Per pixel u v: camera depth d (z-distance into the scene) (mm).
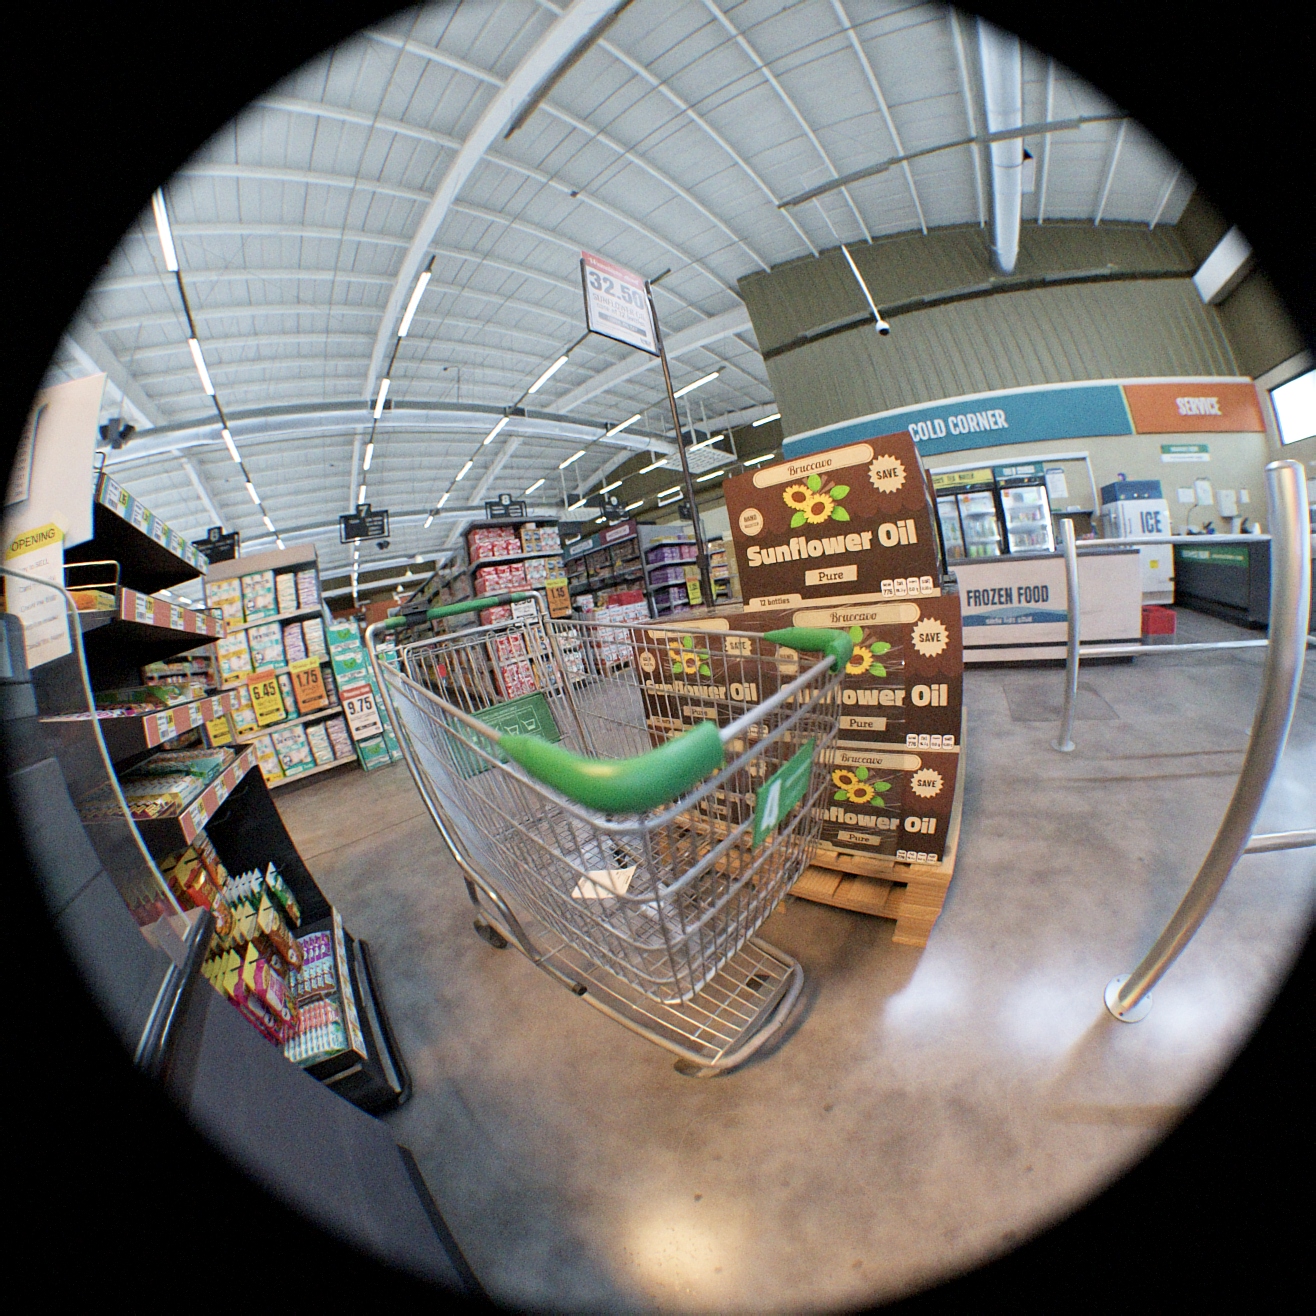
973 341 3311
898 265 3468
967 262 2732
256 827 528
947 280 3106
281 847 578
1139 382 1718
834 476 600
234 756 502
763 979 585
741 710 850
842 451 578
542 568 4034
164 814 165
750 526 737
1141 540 728
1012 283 2446
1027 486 3127
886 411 4615
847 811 722
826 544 644
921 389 4170
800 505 658
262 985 199
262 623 1794
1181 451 1576
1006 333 2921
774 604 744
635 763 193
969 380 3627
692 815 239
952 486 3809
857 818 708
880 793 666
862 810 698
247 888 394
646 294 1015
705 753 220
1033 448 3304
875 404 4724
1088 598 1650
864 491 573
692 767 210
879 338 4239
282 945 336
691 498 1156
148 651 306
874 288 3916
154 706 234
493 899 586
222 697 435
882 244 3425
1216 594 1219
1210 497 1390
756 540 736
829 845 765
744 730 261
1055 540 3008
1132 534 2227
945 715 560
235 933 253
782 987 531
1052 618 1882
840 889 801
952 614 524
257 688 1716
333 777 2209
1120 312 1446
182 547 322
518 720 925
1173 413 1470
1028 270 2150
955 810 748
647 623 981
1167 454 1774
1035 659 2026
